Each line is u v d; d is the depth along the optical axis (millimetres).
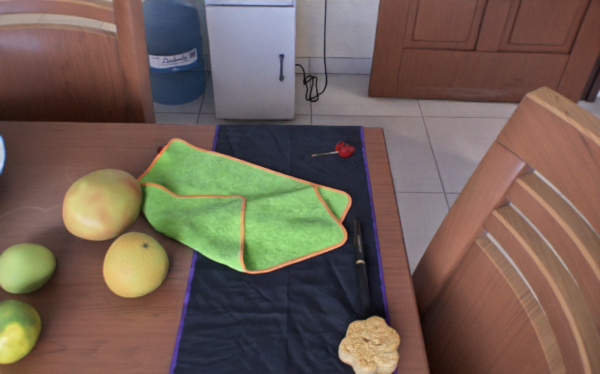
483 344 675
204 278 664
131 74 1071
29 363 578
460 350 721
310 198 761
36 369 573
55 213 743
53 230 719
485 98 2290
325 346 597
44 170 808
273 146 857
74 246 699
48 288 650
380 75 2237
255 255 689
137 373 571
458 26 2087
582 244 538
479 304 684
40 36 1101
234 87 2058
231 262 665
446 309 747
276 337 604
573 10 2028
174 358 584
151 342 599
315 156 840
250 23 1886
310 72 2463
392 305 640
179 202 757
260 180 795
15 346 548
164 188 756
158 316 623
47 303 634
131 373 571
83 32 1086
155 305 635
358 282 650
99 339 600
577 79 2213
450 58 2173
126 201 685
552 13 2038
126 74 1078
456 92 2276
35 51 1114
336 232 712
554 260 588
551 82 2227
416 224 1776
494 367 650
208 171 807
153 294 646
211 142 864
